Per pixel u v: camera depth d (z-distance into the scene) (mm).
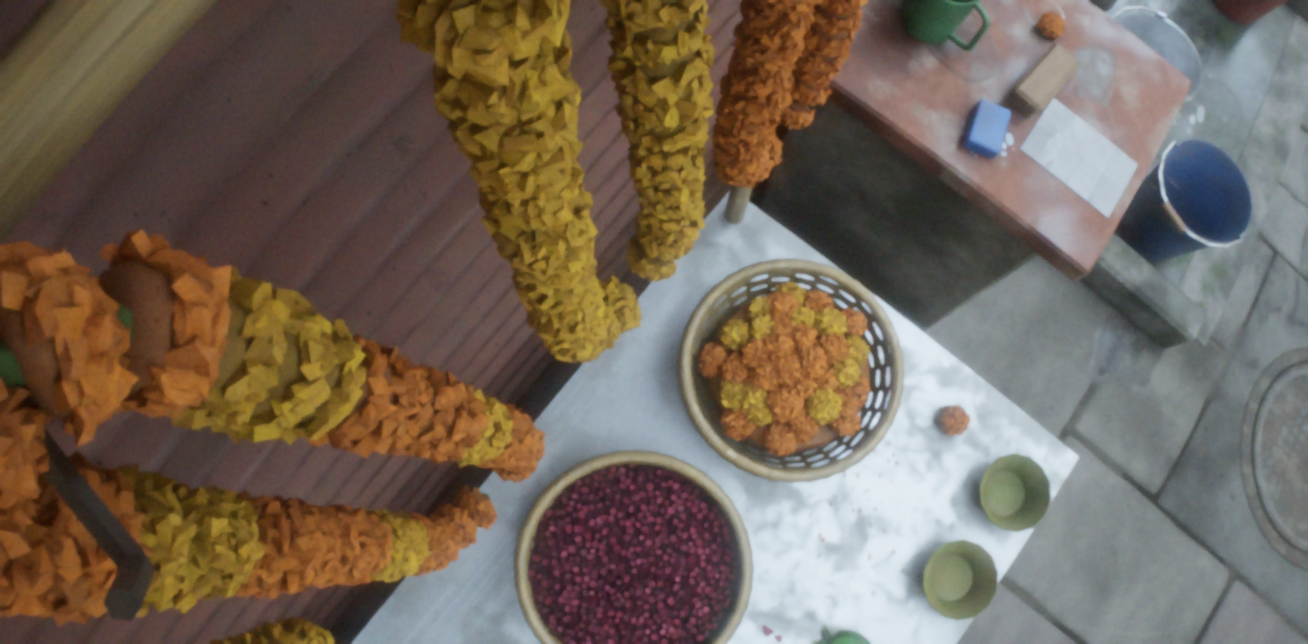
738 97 480
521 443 522
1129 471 1704
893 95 1111
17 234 290
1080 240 1060
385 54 457
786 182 1567
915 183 1239
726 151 557
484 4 175
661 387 1085
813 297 1007
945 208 1237
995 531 1037
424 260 681
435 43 180
